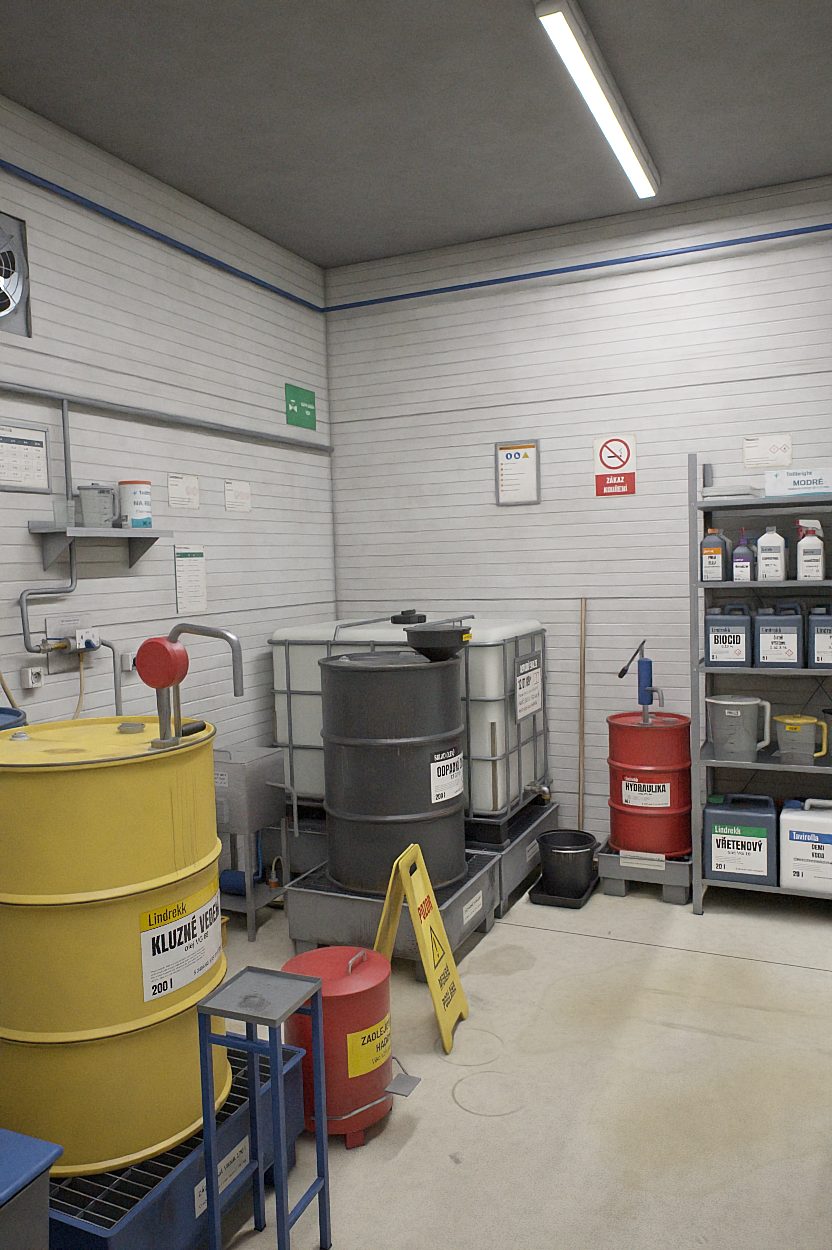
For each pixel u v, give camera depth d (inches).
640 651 163.81
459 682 143.40
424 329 191.09
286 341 186.53
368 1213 86.56
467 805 158.81
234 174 149.86
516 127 136.49
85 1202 73.09
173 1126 79.10
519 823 172.56
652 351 172.03
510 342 183.54
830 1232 82.30
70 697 133.74
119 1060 76.09
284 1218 75.07
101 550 139.31
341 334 199.35
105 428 140.11
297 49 113.99
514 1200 87.70
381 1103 98.00
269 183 153.83
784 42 115.71
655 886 169.35
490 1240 82.64
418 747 135.98
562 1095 104.58
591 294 176.06
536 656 172.22
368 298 196.02
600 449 177.32
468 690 156.13
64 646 129.23
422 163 147.90
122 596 143.39
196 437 160.06
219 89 122.98
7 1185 61.40
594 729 181.72
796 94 129.07
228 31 109.68
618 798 165.35
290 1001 78.06
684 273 168.64
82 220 135.88
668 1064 110.24
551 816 181.18
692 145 144.32
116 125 132.05
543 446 182.11
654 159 149.04
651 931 149.24
